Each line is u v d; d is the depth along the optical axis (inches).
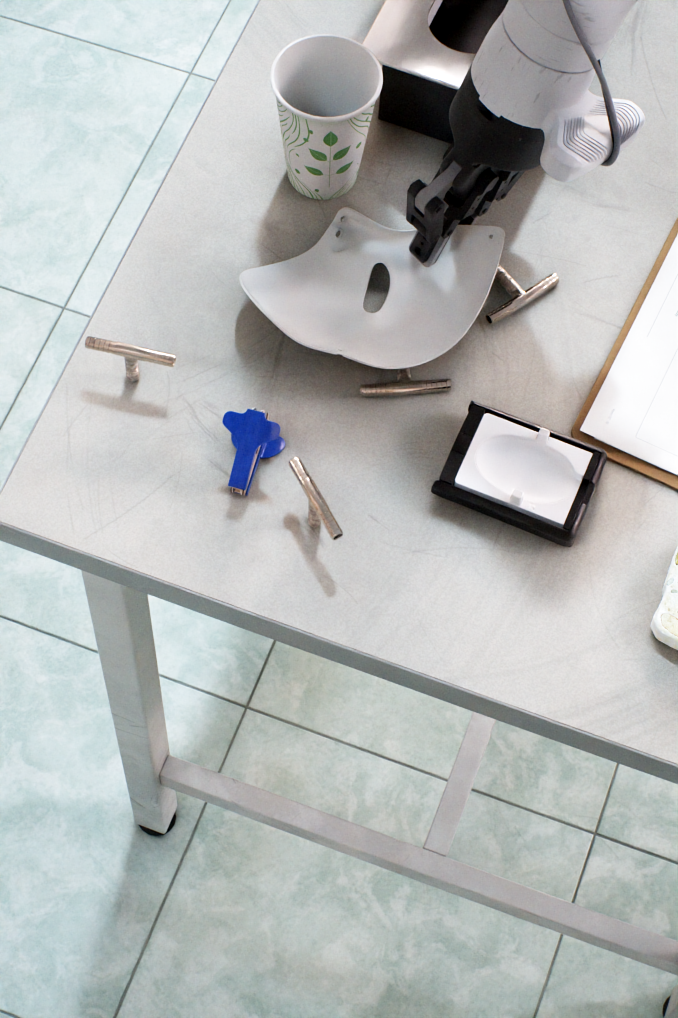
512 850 75.83
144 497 49.26
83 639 79.78
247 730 78.04
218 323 51.85
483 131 46.82
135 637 57.47
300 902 74.65
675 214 53.97
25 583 80.95
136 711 62.95
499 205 53.96
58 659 79.33
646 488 49.71
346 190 53.91
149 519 48.96
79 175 91.25
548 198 54.12
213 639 79.91
